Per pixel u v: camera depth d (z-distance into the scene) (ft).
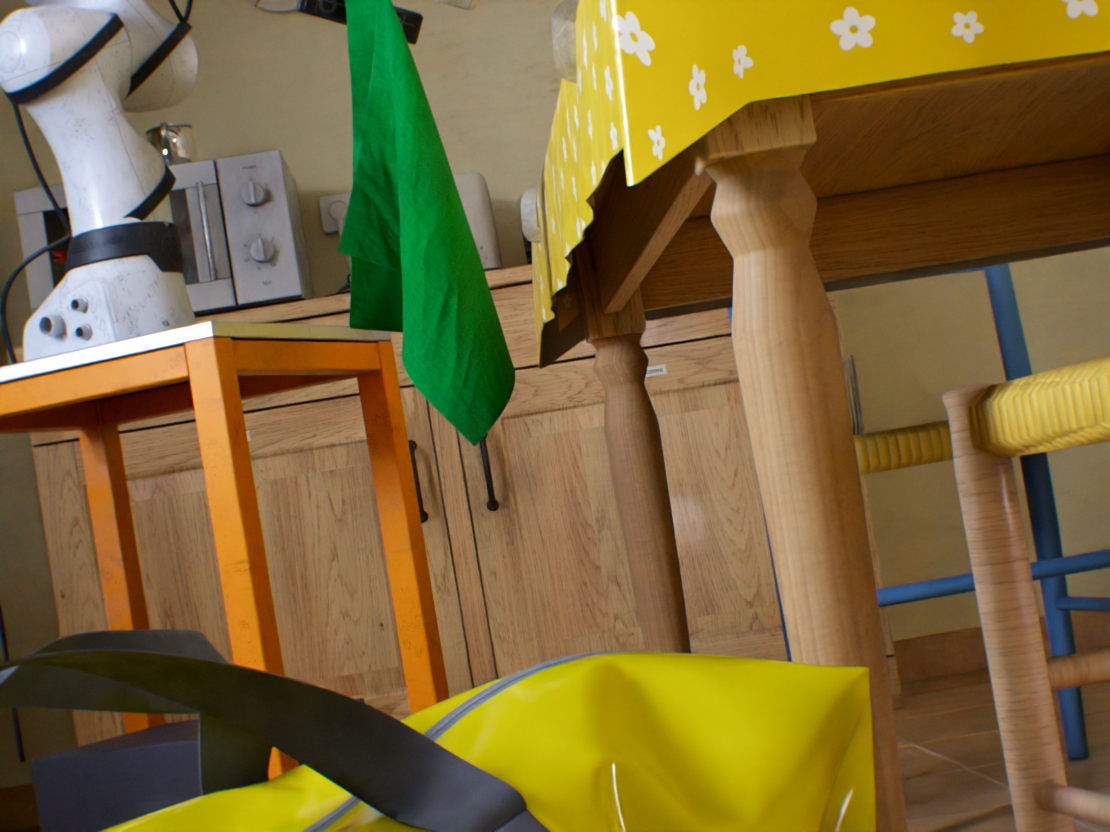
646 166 3.875
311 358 7.483
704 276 7.975
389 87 6.701
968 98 6.268
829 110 6.089
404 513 7.934
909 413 13.514
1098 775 8.575
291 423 11.988
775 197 4.061
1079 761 9.023
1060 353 13.565
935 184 8.020
